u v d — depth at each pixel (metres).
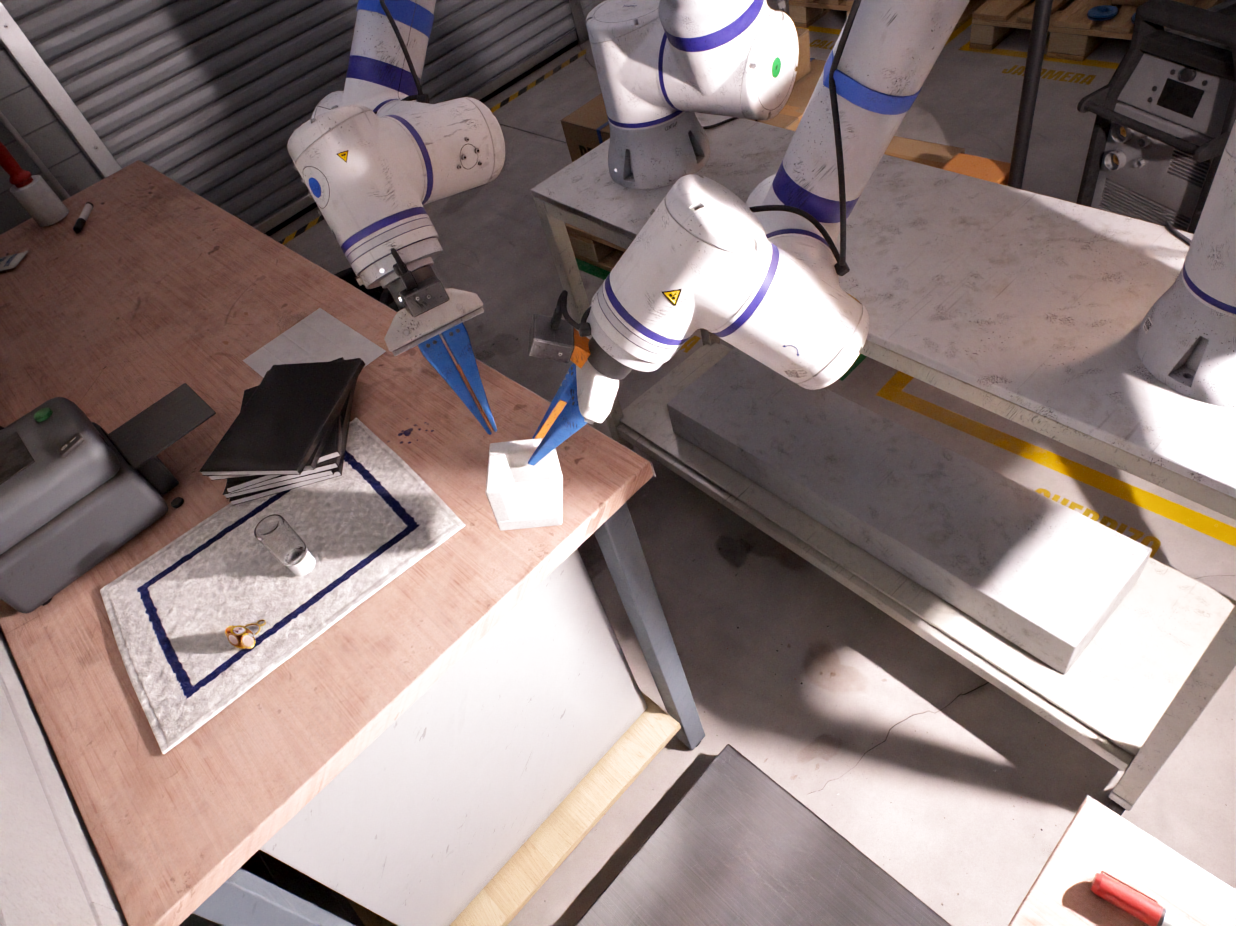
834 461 1.687
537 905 1.537
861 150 0.731
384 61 0.943
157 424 1.207
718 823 1.485
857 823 1.508
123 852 0.840
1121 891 0.638
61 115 2.959
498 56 4.140
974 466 1.600
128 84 3.086
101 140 3.110
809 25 3.918
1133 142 1.763
